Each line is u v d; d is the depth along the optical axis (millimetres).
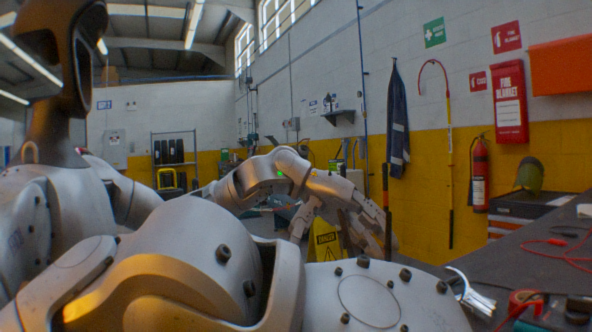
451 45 2654
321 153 5137
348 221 559
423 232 3144
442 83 2807
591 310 241
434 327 117
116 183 472
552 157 1813
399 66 3349
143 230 112
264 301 154
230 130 10381
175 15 9264
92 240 122
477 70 2415
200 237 108
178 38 11209
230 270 107
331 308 113
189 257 98
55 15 278
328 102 4581
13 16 6784
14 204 175
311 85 5324
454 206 2752
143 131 9300
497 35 2177
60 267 107
